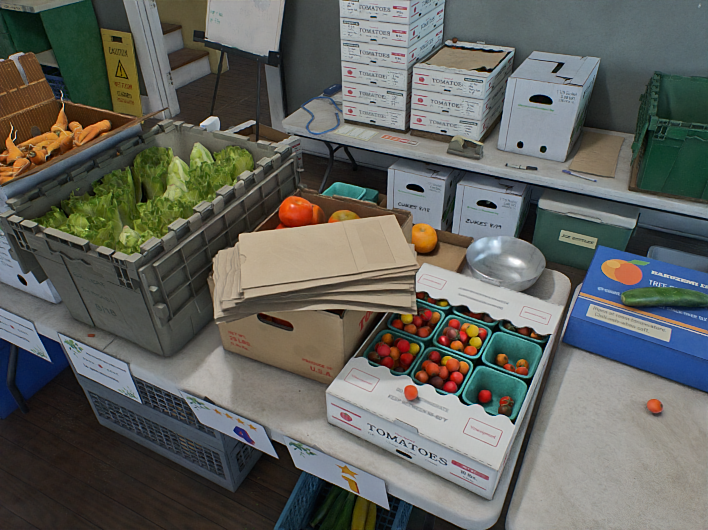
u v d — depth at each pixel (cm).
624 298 121.3
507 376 109.2
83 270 116.6
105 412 193.0
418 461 101.1
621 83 262.7
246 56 308.0
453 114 257.0
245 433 116.5
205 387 117.5
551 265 268.8
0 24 377.4
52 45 368.1
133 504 175.7
